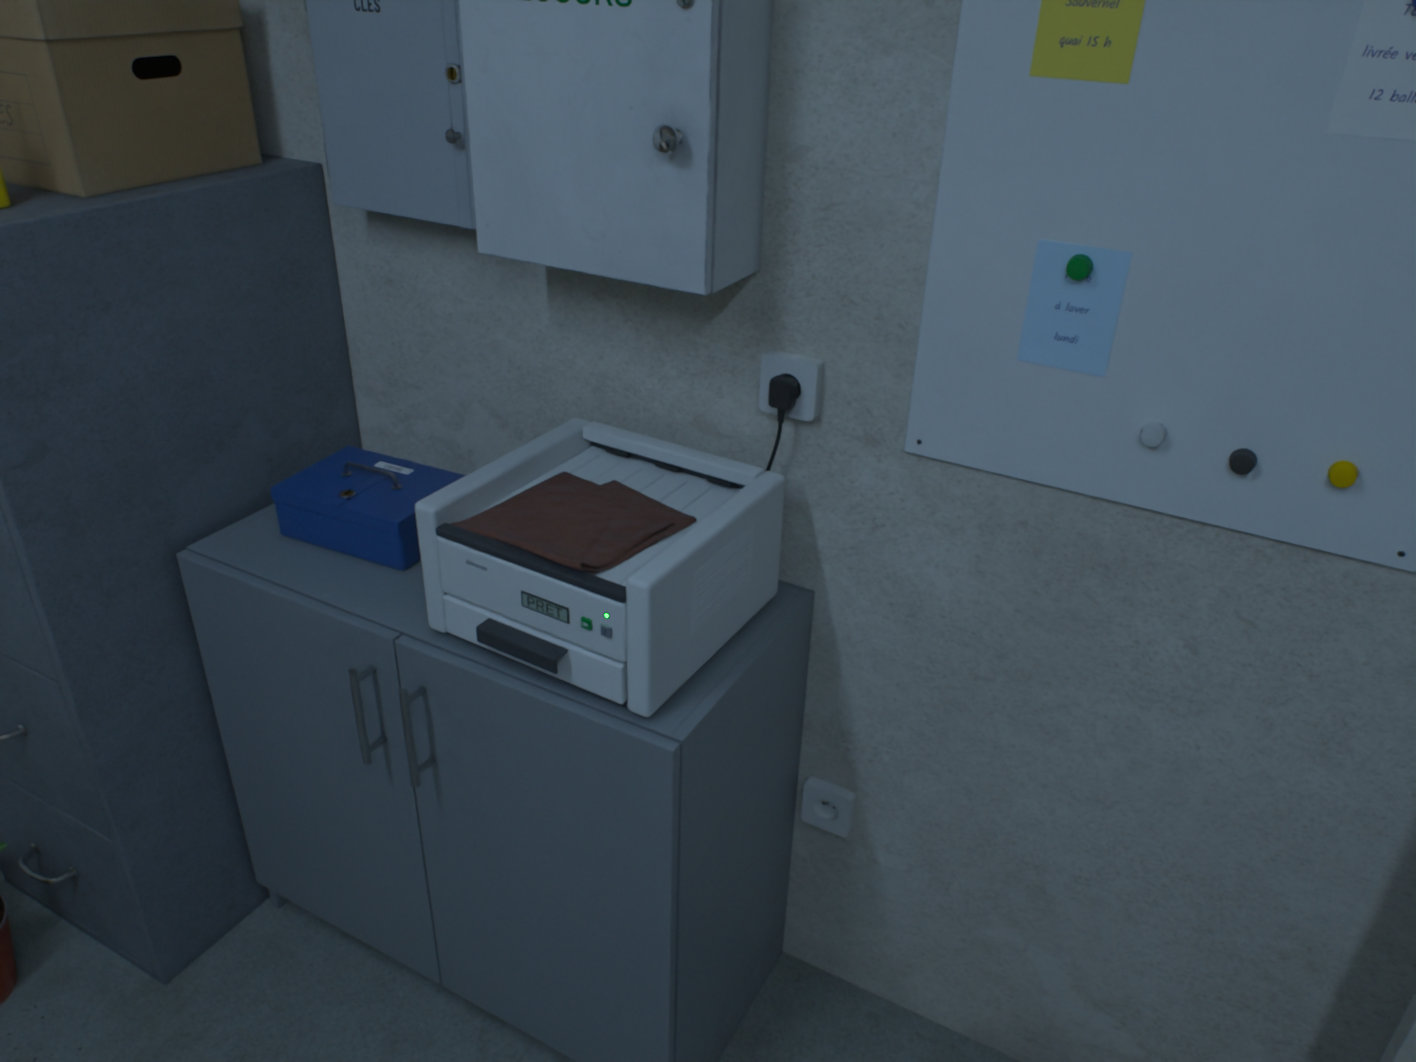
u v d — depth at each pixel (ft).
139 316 5.019
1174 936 5.111
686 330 5.037
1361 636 4.114
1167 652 4.529
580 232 4.498
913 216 4.287
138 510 5.278
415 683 4.897
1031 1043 5.863
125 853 5.741
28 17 4.512
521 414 5.775
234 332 5.504
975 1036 6.053
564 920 5.106
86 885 6.186
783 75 4.307
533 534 4.578
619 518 4.723
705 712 4.441
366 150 5.181
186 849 6.111
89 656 5.246
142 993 6.190
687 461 5.051
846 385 4.747
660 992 4.965
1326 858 4.564
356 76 5.023
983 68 3.908
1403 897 4.468
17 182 5.046
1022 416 4.383
